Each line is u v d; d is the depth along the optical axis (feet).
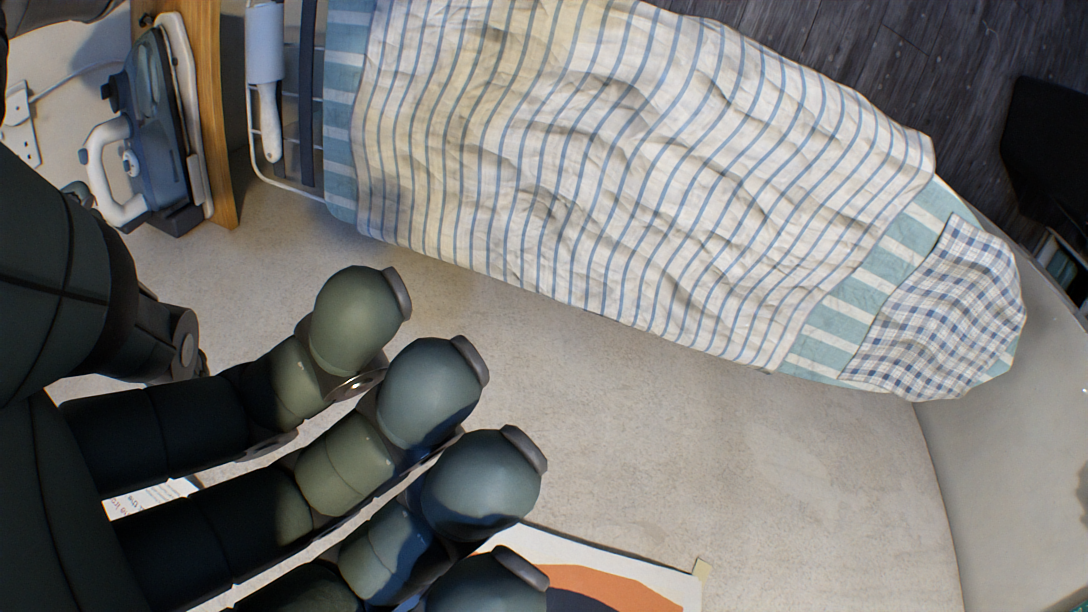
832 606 1.133
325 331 0.221
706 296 1.626
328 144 1.626
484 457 0.187
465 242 1.759
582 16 1.133
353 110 1.502
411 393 0.212
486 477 0.181
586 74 1.251
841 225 1.300
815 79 1.081
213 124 1.537
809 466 1.660
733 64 1.095
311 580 0.204
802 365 1.701
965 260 1.182
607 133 1.354
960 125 2.797
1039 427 1.079
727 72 1.112
